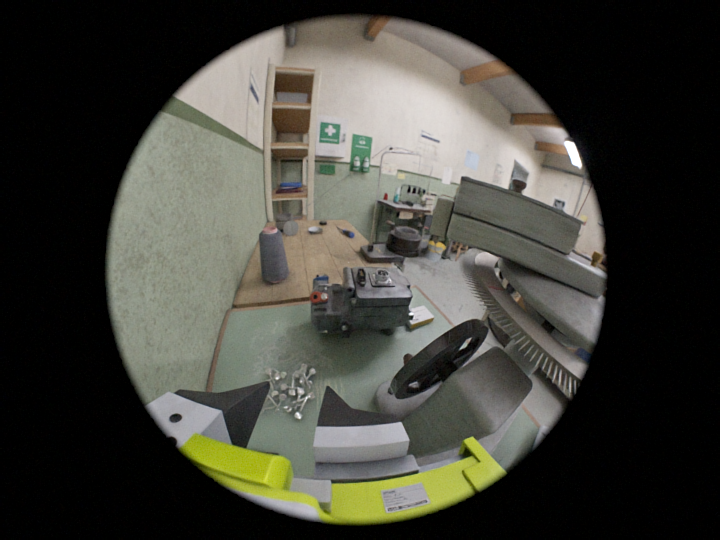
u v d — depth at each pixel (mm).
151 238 148
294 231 934
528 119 1879
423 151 2206
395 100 1719
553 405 628
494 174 2834
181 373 171
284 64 1145
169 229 188
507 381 102
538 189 3610
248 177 658
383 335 390
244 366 277
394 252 772
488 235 149
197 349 233
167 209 179
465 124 2122
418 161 2275
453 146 2288
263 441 174
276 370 281
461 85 1728
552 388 743
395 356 341
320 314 323
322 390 266
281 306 437
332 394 98
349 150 1937
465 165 2530
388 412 223
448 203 182
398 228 814
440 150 2271
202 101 201
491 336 1288
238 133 459
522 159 2882
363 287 321
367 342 369
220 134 325
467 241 163
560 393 683
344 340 369
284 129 1422
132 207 108
